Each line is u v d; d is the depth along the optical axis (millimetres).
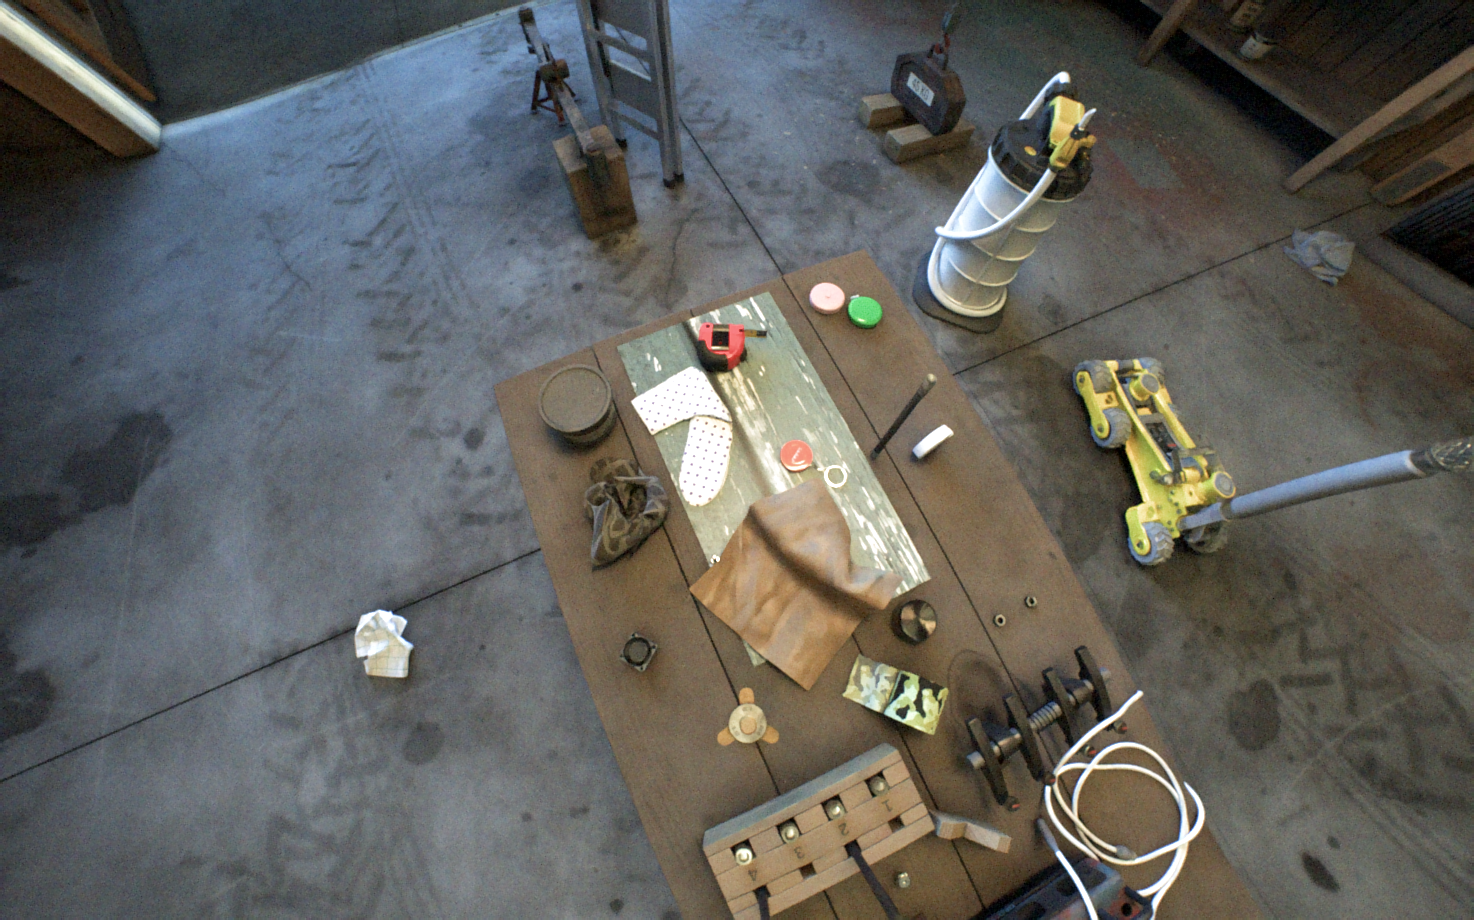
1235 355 1665
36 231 1820
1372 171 2089
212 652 1240
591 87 2107
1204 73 2390
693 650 548
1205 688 1254
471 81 2153
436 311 1653
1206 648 1294
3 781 1123
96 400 1528
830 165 1921
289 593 1310
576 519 596
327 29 2404
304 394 1539
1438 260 1889
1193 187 2005
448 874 1083
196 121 2108
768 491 610
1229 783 1164
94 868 1058
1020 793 496
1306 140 2195
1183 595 1349
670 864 472
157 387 1549
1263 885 1080
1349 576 1370
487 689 1246
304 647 1260
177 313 1669
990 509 608
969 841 480
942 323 1659
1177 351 1658
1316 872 1092
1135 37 2497
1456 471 736
